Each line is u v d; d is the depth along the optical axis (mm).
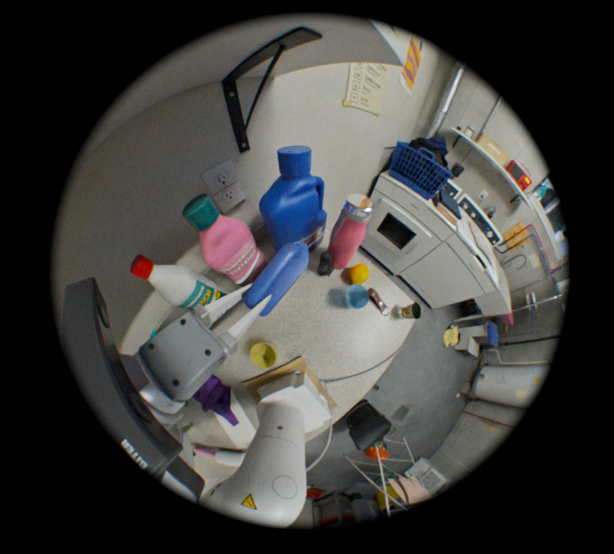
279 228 234
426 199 578
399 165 551
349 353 283
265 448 55
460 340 882
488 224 453
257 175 249
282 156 142
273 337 297
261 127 155
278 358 275
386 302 338
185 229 197
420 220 693
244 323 131
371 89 143
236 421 172
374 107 224
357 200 186
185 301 181
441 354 912
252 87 70
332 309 331
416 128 515
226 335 105
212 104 63
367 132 343
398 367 926
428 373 839
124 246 87
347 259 314
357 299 342
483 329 601
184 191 147
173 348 63
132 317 136
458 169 472
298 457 52
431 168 405
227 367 252
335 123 240
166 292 142
